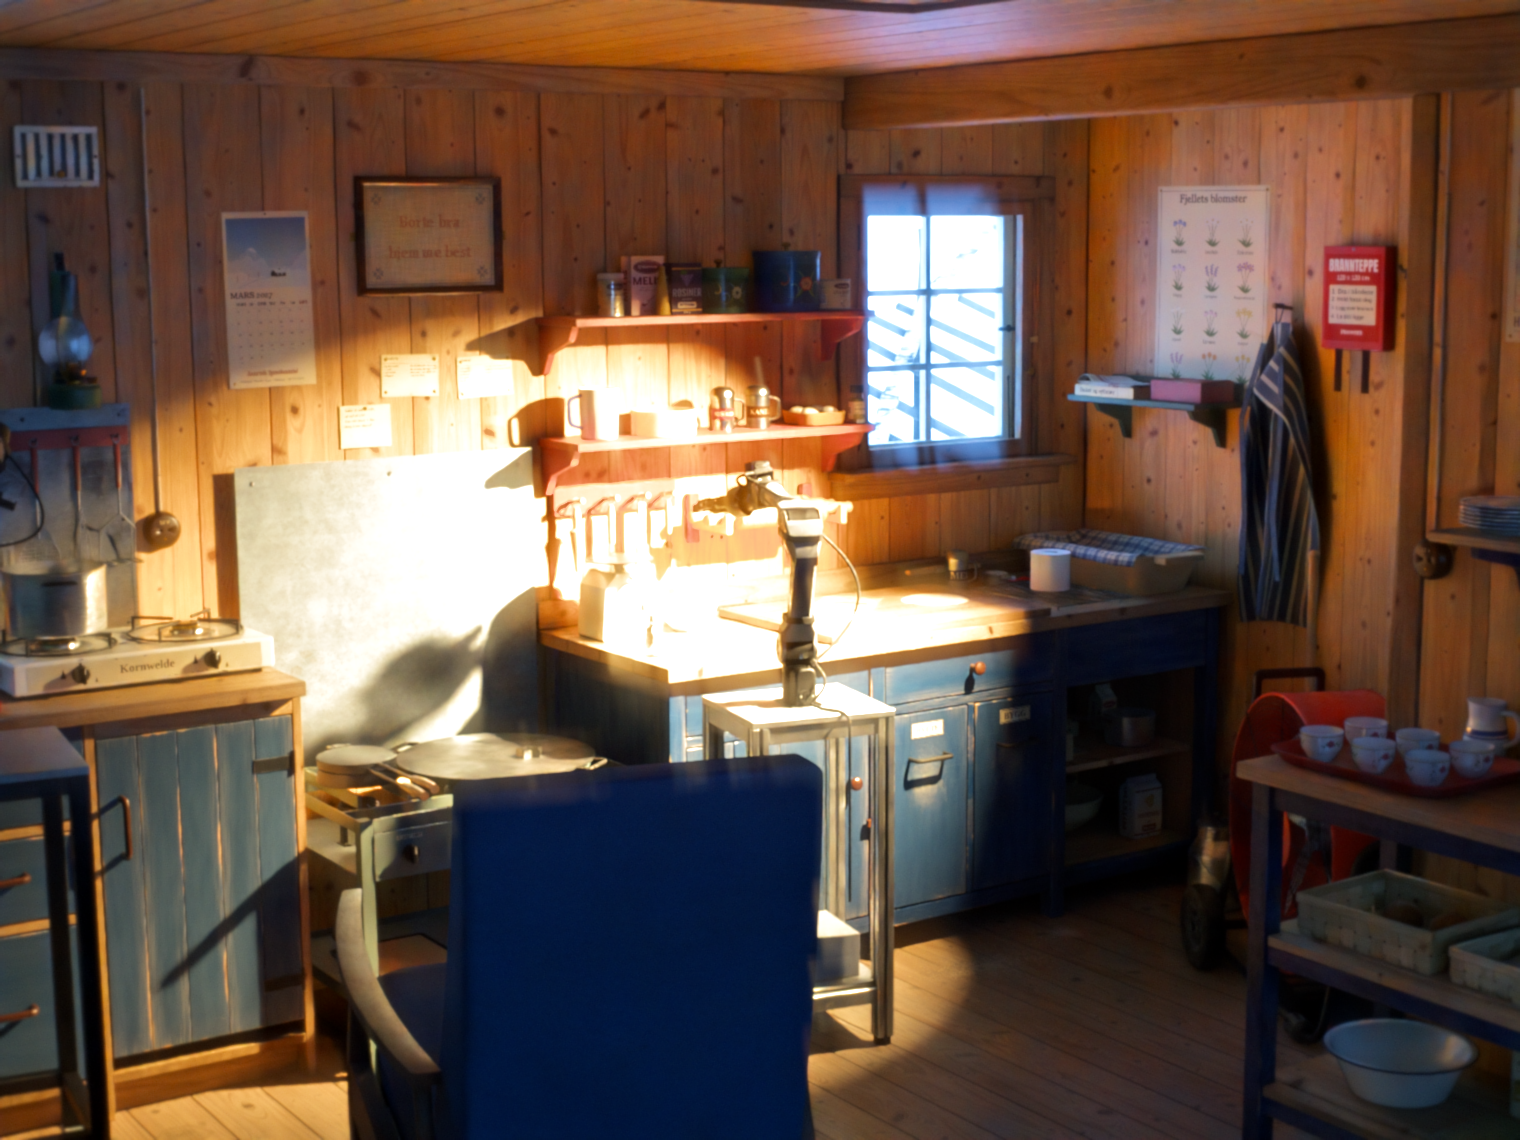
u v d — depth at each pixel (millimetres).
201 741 4582
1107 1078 4775
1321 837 5089
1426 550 4429
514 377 5485
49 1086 4280
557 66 5425
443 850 4825
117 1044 4556
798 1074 3390
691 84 5644
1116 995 5293
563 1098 3274
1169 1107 4613
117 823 4501
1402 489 4501
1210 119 6040
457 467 5393
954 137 6162
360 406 5260
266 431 5139
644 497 5651
